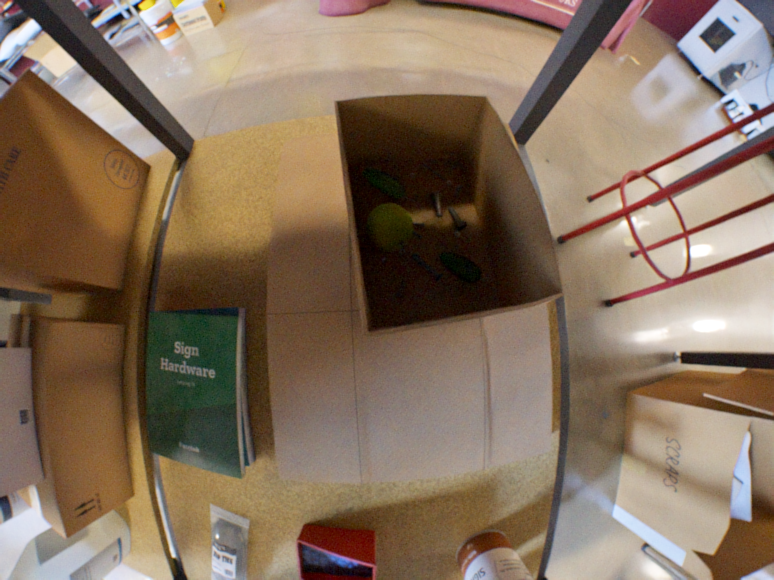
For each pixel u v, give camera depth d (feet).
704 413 0.850
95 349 0.919
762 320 1.693
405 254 1.111
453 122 0.932
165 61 2.759
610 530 1.348
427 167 1.191
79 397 0.771
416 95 0.775
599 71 2.642
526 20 2.927
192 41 2.860
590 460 1.543
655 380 1.653
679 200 2.097
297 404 1.011
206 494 0.980
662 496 0.975
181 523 0.927
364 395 1.019
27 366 0.579
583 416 1.633
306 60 2.463
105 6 3.743
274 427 0.991
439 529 0.953
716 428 0.731
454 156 1.194
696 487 0.731
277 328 1.070
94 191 0.935
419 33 2.613
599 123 2.302
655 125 2.418
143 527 0.894
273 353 1.051
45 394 0.583
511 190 0.814
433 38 2.583
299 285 1.102
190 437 0.942
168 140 1.219
